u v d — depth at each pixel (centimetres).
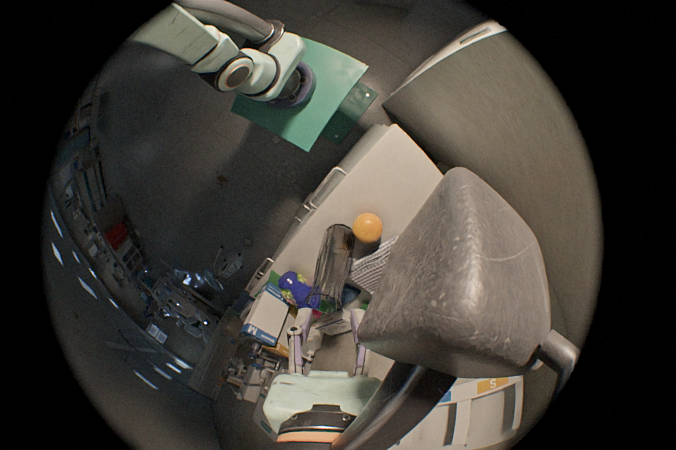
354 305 65.6
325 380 6.5
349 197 37.6
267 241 179.4
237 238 188.1
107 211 179.8
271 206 149.2
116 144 117.7
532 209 14.7
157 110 90.7
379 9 28.2
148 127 104.1
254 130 106.5
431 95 23.2
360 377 6.7
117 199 203.4
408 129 86.2
